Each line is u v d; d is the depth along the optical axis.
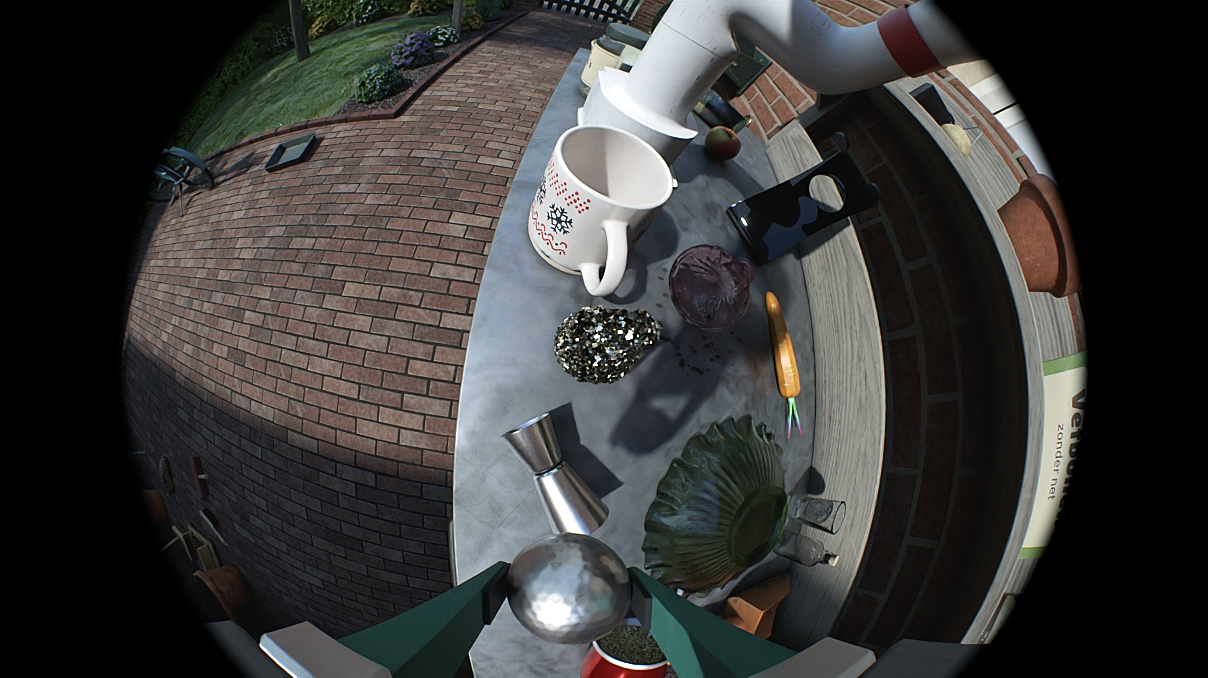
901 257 0.248
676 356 0.256
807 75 0.099
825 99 0.266
